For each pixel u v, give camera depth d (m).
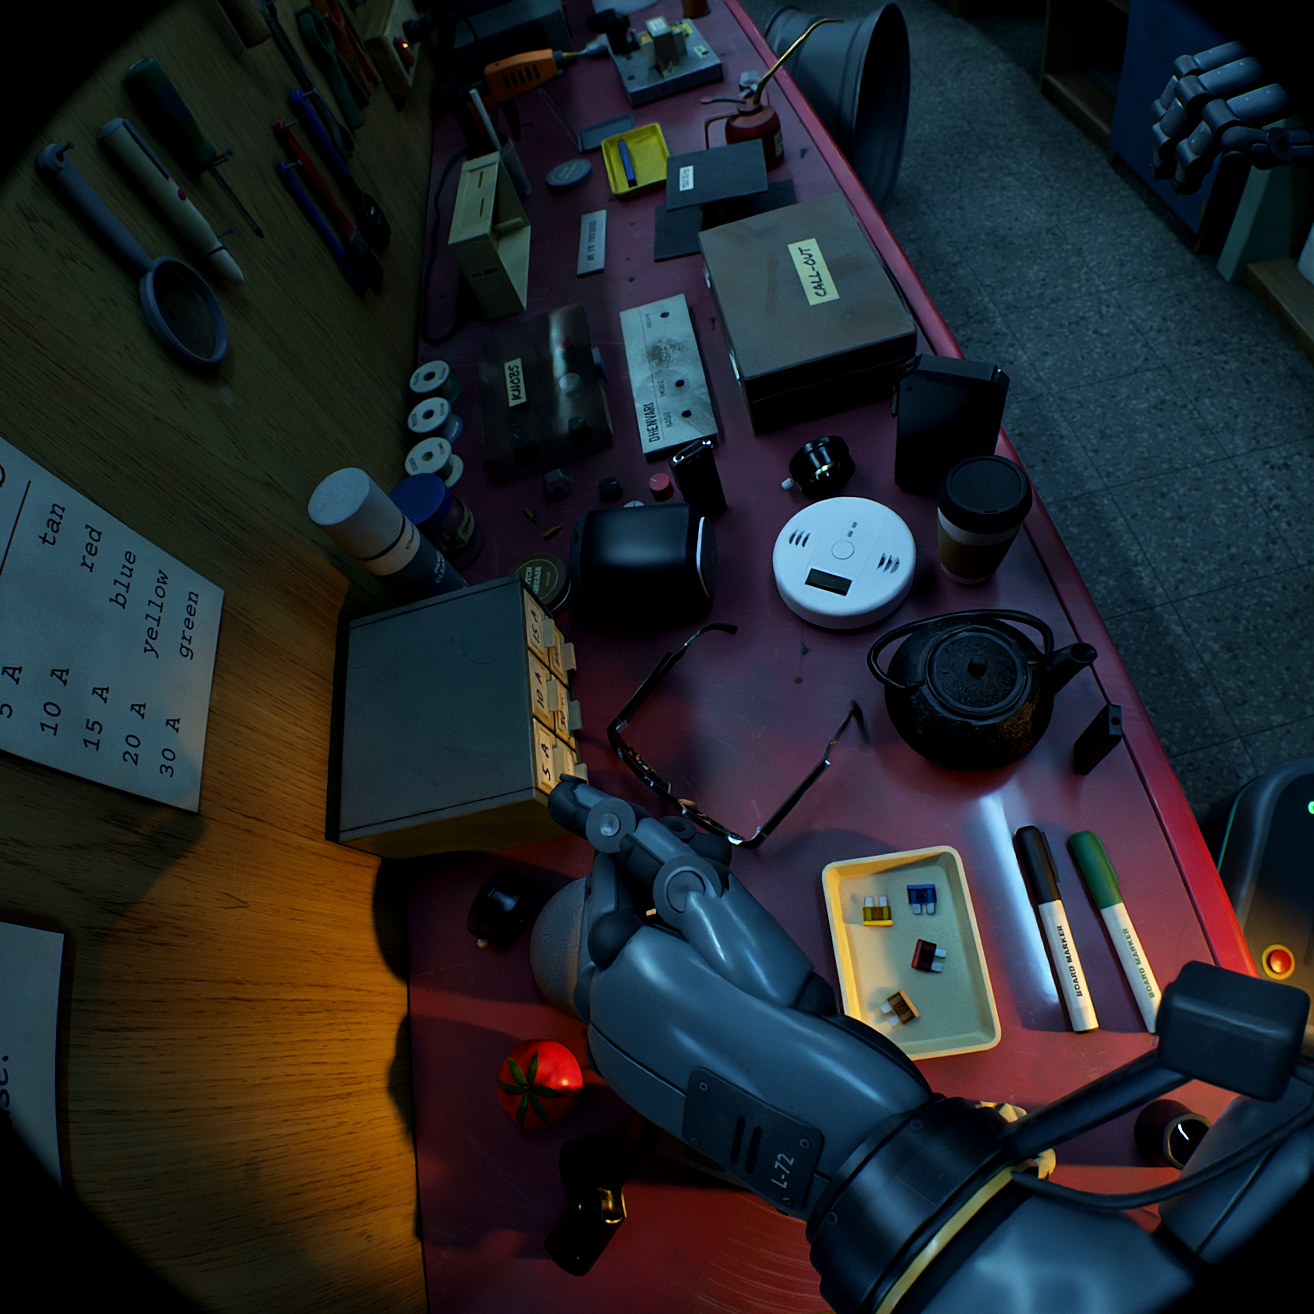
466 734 0.503
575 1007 0.223
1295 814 0.947
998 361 1.738
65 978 0.280
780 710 0.570
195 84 0.512
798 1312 0.392
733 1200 0.430
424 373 0.816
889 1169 0.157
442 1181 0.470
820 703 0.565
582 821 0.239
